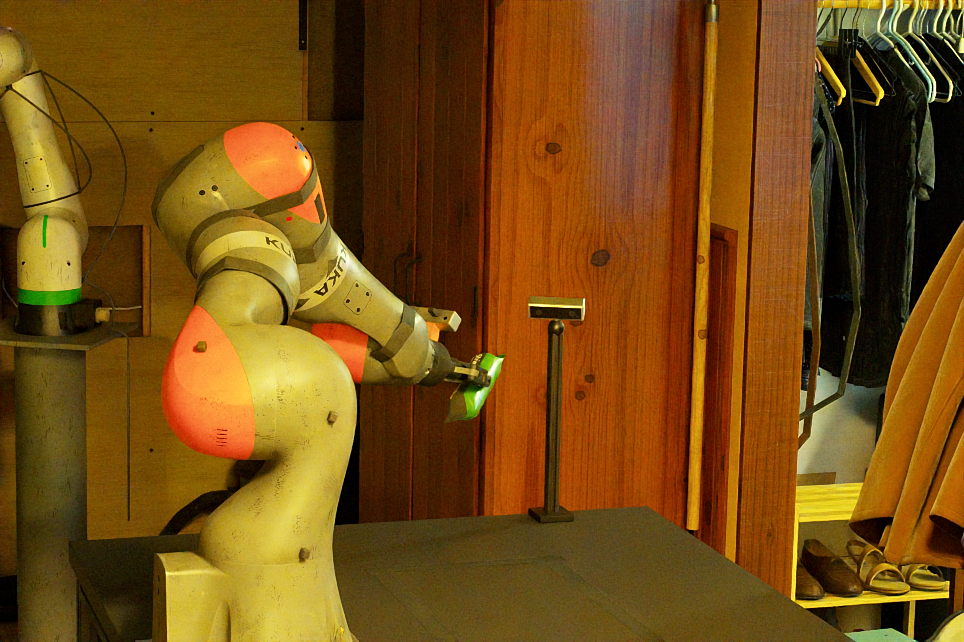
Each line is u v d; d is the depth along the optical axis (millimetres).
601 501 4661
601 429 4635
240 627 2859
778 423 4559
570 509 4642
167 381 2854
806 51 4446
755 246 4479
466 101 4561
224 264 2975
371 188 5246
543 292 4546
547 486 3763
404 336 3392
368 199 5274
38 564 4952
